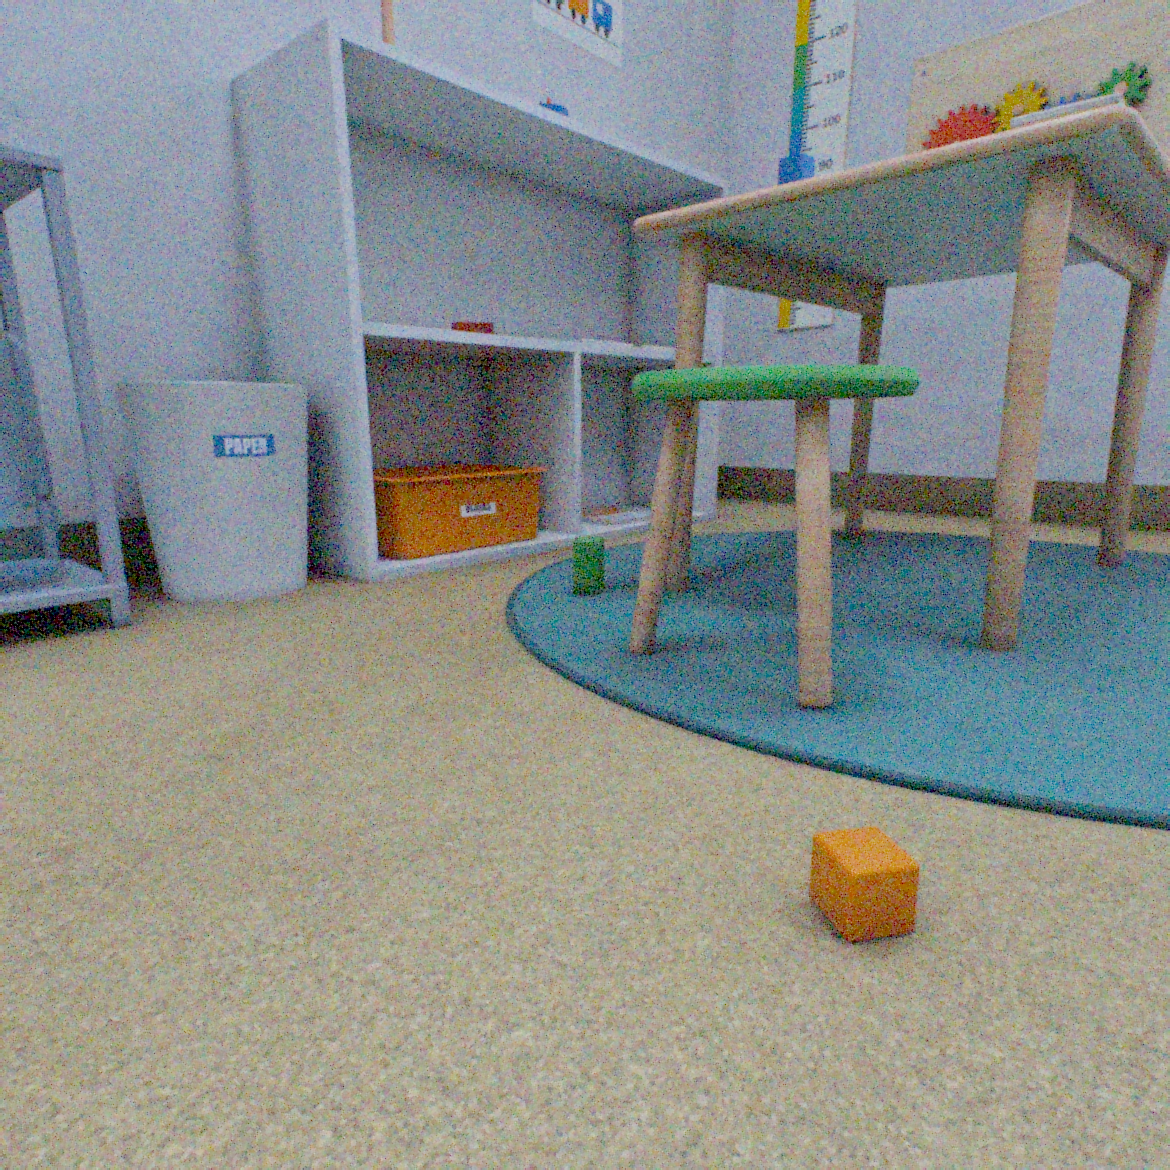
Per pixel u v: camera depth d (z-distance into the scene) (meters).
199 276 1.251
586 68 1.797
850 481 1.560
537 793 0.542
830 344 2.122
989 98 1.775
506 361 1.630
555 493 1.593
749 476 2.353
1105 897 0.431
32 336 1.107
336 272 1.137
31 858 0.473
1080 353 1.744
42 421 1.128
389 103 1.282
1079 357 1.747
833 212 0.937
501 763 0.588
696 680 0.752
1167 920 0.414
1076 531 1.704
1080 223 0.846
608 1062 0.321
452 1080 0.313
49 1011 0.354
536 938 0.394
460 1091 0.308
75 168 1.118
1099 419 1.740
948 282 1.901
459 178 1.563
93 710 0.702
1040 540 1.590
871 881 0.385
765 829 0.495
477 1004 0.352
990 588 0.842
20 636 0.935
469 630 0.948
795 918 0.410
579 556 1.096
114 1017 0.349
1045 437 1.814
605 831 0.493
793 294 1.243
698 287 1.041
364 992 0.360
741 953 0.384
